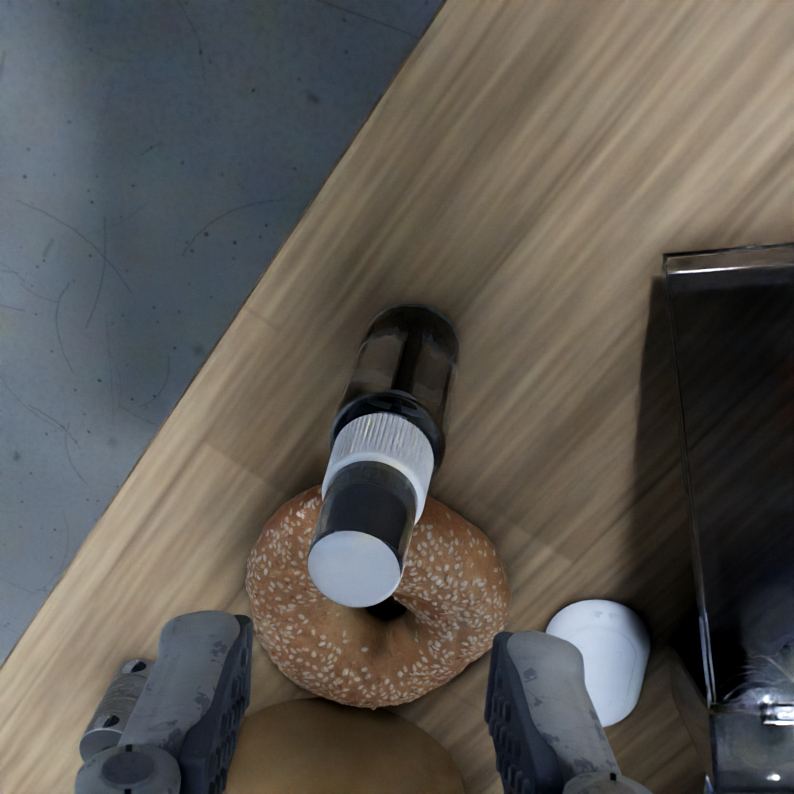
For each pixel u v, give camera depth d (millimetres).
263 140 1201
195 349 1343
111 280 1312
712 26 257
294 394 322
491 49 266
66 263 1309
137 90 1193
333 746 359
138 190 1250
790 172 271
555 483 325
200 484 343
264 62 1159
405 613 345
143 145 1223
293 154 1204
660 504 323
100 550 361
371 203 290
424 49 268
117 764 116
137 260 1294
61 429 1430
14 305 1347
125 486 348
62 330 1355
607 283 292
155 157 1228
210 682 135
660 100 267
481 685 368
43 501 1493
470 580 317
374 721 372
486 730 378
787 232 278
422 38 268
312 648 334
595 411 311
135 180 1245
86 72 1191
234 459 336
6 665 395
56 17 1166
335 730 366
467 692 370
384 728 372
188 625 148
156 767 117
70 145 1234
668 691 358
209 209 1250
